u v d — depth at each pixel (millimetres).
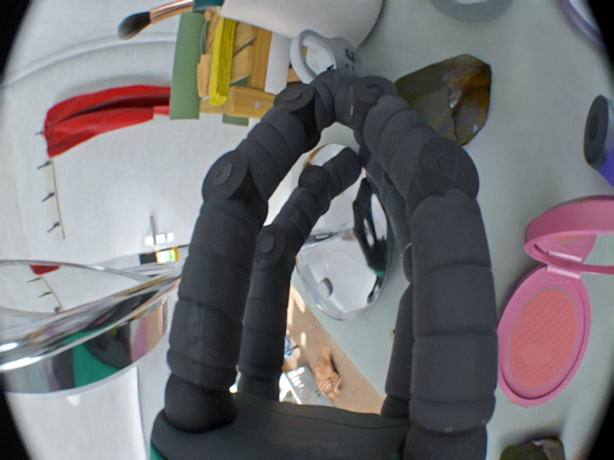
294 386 1449
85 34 212
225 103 269
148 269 118
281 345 73
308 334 1582
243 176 51
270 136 57
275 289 77
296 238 88
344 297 141
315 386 1499
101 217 617
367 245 120
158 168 785
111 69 445
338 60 99
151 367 2847
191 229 1009
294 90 64
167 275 60
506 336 58
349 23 98
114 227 685
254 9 78
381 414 55
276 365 68
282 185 1329
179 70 442
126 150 638
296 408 58
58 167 354
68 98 283
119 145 604
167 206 876
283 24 94
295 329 1751
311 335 1547
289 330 1851
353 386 1198
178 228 953
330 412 55
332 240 141
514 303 55
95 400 882
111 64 435
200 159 924
